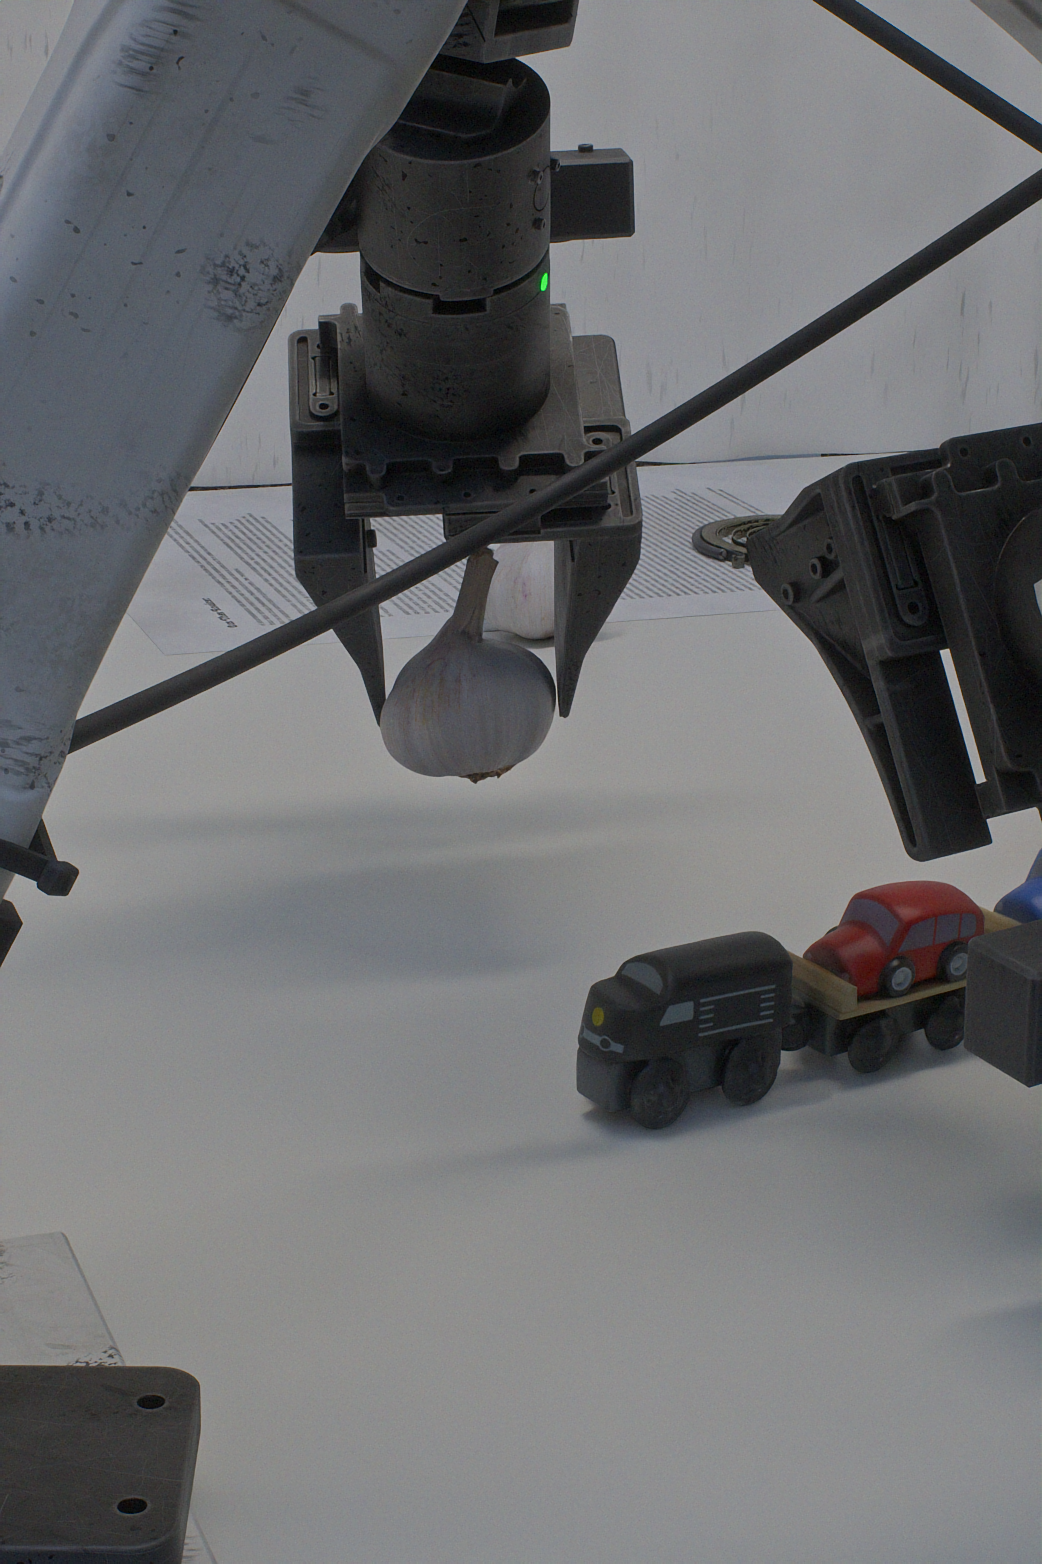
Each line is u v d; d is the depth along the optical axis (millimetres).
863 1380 675
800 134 1619
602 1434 650
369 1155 783
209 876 987
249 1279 715
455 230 822
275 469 1570
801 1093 828
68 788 1073
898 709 722
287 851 1013
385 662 1243
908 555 724
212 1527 611
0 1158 776
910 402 1686
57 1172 769
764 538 790
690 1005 797
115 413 530
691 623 1316
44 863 541
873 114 1624
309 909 959
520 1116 809
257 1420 652
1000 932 692
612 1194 764
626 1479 632
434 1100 818
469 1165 779
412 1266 723
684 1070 807
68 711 543
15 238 518
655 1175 776
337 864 1001
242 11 511
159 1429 602
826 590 755
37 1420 604
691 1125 806
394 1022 870
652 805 1069
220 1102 813
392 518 1499
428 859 1008
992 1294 716
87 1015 870
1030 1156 792
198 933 936
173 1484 582
